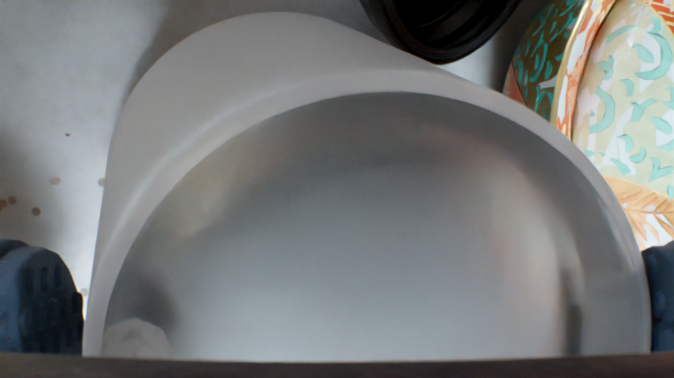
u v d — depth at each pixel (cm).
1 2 21.3
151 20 22.0
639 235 16.0
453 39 20.9
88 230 22.4
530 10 23.3
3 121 21.7
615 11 16.2
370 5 17.1
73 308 10.2
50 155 22.0
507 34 23.3
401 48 18.2
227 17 22.2
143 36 22.0
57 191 22.1
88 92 21.9
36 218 22.1
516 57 20.8
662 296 8.8
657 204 15.8
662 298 8.7
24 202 22.0
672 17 15.6
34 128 21.8
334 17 22.6
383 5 17.1
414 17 20.2
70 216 22.3
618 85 15.8
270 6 22.3
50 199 22.1
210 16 22.2
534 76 18.9
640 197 15.8
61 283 9.6
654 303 8.9
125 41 21.9
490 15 21.7
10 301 8.1
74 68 21.8
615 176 15.9
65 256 22.4
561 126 15.7
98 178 22.2
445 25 21.1
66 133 21.9
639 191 15.8
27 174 22.0
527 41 20.3
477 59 23.3
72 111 21.9
